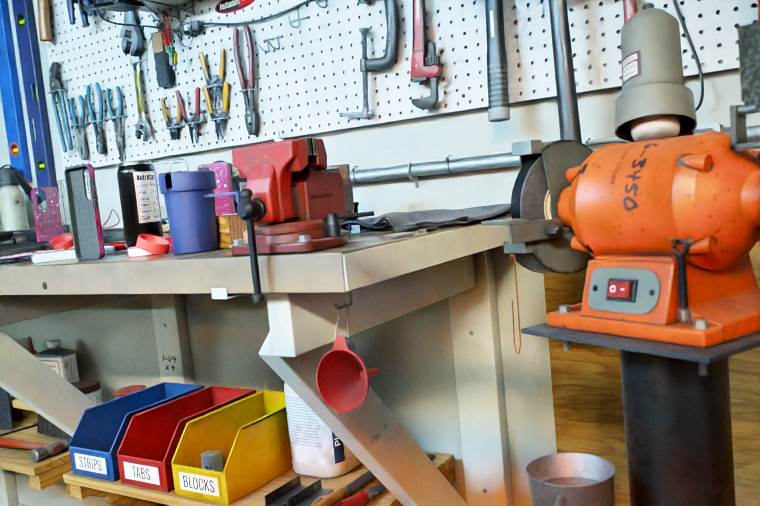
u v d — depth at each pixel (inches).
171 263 39.45
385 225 46.27
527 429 56.65
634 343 29.46
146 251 44.49
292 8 61.65
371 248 35.38
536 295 54.85
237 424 61.48
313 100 62.19
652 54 33.82
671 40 33.99
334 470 55.66
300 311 37.74
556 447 55.57
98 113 77.00
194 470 54.27
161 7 68.92
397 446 48.25
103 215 80.17
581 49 49.86
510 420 57.32
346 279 33.54
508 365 56.81
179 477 55.15
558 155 36.34
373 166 59.73
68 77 78.83
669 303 29.18
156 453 62.13
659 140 31.31
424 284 48.90
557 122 52.33
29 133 85.32
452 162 55.73
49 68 79.05
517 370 56.46
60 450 67.98
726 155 28.61
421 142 58.32
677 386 30.87
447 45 55.04
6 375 61.46
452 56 54.94
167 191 42.50
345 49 59.85
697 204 28.26
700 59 46.06
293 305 37.28
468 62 54.32
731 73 46.09
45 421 73.80
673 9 46.51
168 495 55.71
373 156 60.86
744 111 28.04
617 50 48.63
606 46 48.97
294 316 37.31
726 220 28.27
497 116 50.94
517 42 52.16
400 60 57.30
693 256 29.24
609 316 31.36
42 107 82.37
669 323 29.20
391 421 47.72
